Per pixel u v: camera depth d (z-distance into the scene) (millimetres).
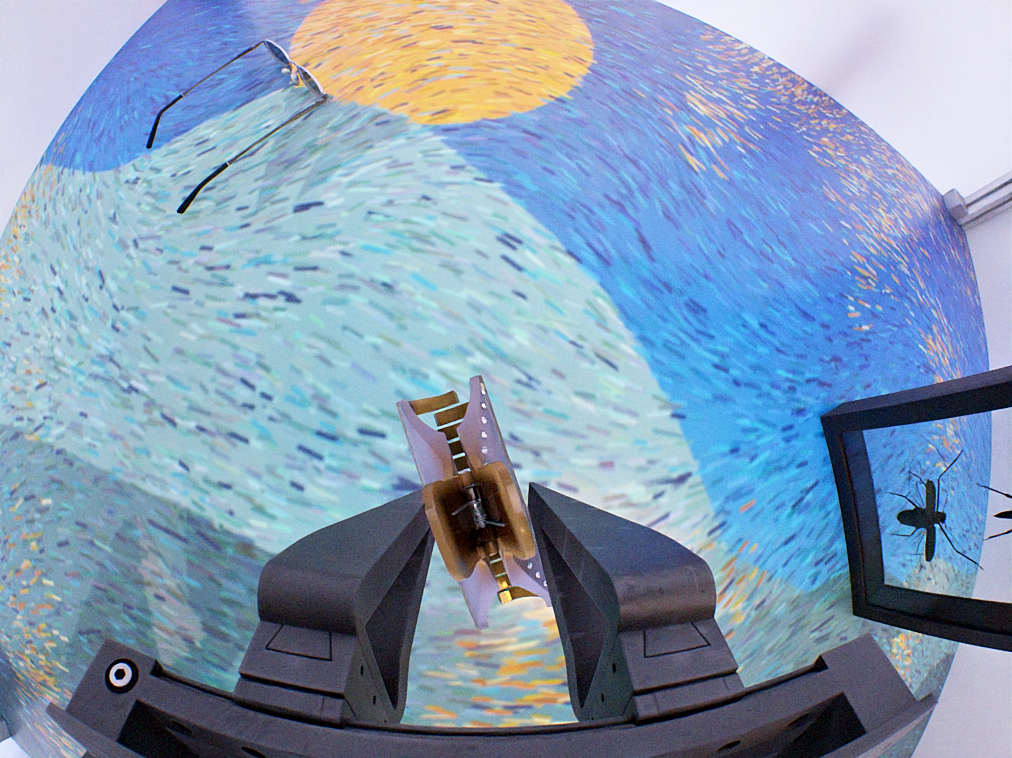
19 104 153
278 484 237
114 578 200
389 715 74
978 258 418
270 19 298
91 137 247
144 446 223
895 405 224
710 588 66
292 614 61
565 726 51
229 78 279
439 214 282
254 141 272
